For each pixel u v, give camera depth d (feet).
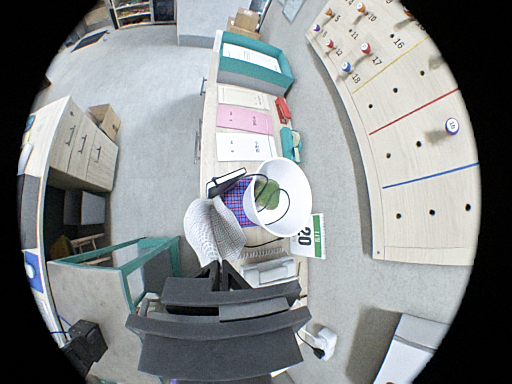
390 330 0.423
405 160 0.460
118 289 0.680
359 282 0.822
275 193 1.240
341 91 0.832
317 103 1.237
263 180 1.243
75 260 0.714
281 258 1.325
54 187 1.233
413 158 0.407
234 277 0.324
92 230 2.364
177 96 3.938
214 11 2.945
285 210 1.331
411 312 0.328
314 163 1.411
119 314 0.624
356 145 0.883
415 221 0.408
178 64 4.091
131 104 3.240
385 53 0.359
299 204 1.167
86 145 1.534
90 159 1.729
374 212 0.699
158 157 3.504
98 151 1.982
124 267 0.825
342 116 0.968
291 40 1.381
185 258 3.417
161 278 2.440
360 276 0.824
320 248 1.126
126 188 3.018
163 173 3.515
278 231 1.045
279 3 1.326
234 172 0.850
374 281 0.689
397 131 0.479
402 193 0.497
